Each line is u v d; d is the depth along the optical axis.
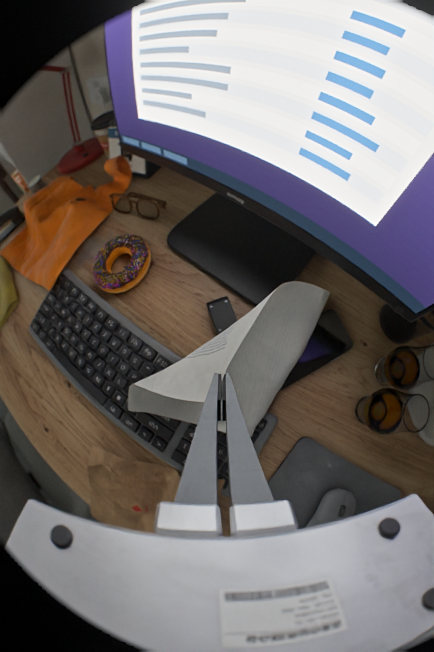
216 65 0.112
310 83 0.107
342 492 0.267
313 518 0.252
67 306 0.273
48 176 0.353
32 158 0.307
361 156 0.141
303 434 0.304
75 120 0.281
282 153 0.174
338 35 0.064
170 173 0.400
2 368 0.226
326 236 0.231
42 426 0.226
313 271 0.381
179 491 0.060
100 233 0.335
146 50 0.099
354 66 0.081
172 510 0.050
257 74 0.113
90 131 0.432
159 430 0.254
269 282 0.347
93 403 0.250
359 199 0.175
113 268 0.322
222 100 0.146
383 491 0.290
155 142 0.226
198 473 0.070
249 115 0.152
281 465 0.283
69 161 0.354
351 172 0.158
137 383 0.219
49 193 0.305
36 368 0.249
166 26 0.072
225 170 0.223
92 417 0.254
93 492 0.217
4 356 0.233
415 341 0.381
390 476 0.302
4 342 0.239
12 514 0.184
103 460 0.219
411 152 0.115
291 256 0.368
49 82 0.165
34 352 0.254
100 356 0.267
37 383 0.243
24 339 0.254
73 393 0.257
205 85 0.135
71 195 0.333
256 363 0.284
